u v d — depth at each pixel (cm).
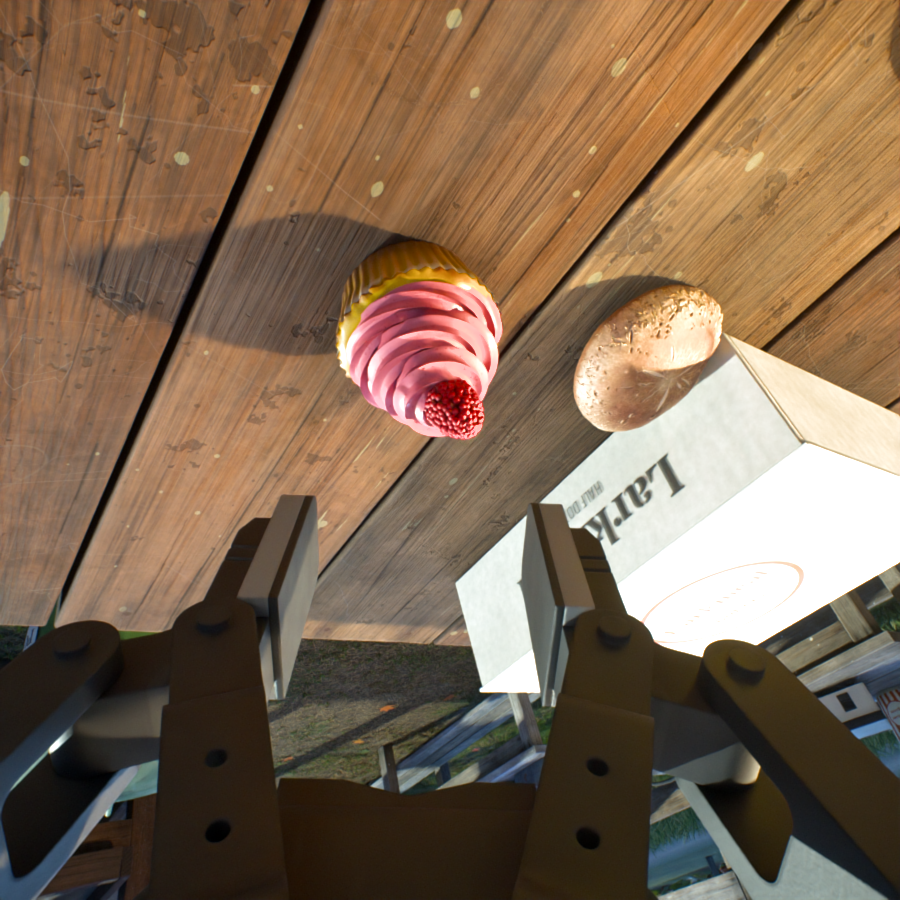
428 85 22.4
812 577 42.3
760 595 42.7
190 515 36.3
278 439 33.5
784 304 34.6
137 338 27.2
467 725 337.1
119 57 19.8
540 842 7.0
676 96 24.7
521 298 30.2
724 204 28.9
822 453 30.8
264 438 33.2
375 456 36.2
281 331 28.5
